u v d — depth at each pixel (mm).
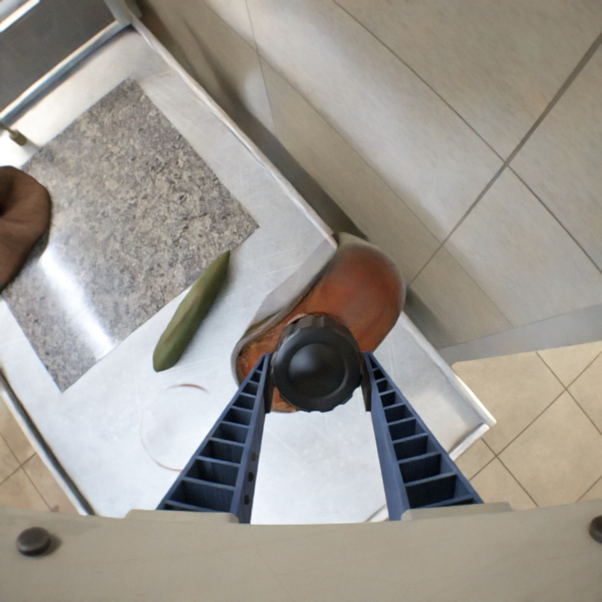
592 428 1403
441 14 245
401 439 134
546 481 1384
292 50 454
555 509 79
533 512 79
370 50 338
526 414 1421
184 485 118
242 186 664
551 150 251
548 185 276
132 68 705
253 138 913
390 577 68
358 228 737
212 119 683
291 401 172
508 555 70
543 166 268
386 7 281
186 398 621
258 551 74
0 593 62
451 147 344
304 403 171
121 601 63
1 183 651
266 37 483
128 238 657
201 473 128
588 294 316
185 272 646
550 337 415
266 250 648
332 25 354
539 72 216
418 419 144
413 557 72
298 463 602
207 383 623
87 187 673
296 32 416
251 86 666
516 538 74
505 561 69
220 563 72
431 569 69
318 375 168
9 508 80
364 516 588
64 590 64
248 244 650
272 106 654
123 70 705
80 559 71
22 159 689
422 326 829
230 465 124
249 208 658
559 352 1447
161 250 652
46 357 635
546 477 1386
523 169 287
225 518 99
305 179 800
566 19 178
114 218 663
